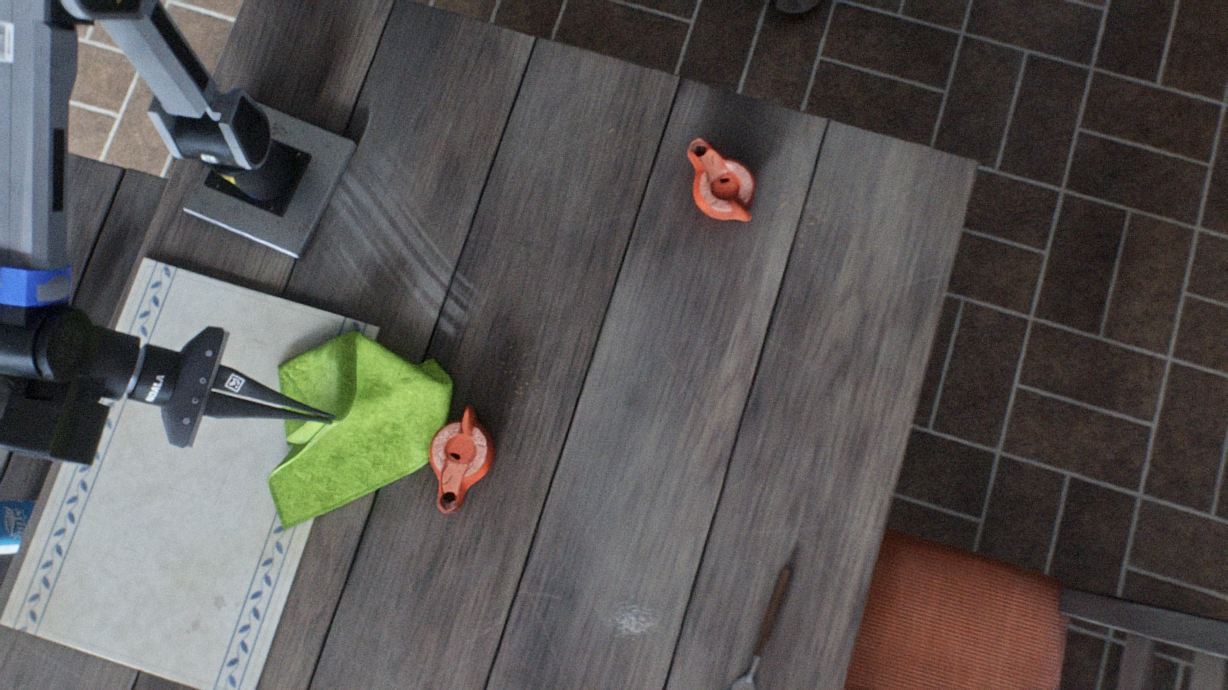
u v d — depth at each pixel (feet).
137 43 2.633
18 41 2.195
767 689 3.247
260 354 3.481
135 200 4.691
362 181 3.608
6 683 3.311
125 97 6.384
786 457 3.386
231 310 3.513
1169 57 6.256
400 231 3.569
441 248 3.553
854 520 3.341
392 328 3.503
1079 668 5.591
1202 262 6.006
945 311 5.990
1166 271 6.001
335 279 3.542
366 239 3.566
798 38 6.343
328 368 3.368
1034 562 5.705
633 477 3.386
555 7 6.426
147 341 3.500
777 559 3.323
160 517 3.384
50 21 2.204
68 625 3.325
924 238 3.516
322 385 3.370
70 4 2.205
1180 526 5.722
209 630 3.310
